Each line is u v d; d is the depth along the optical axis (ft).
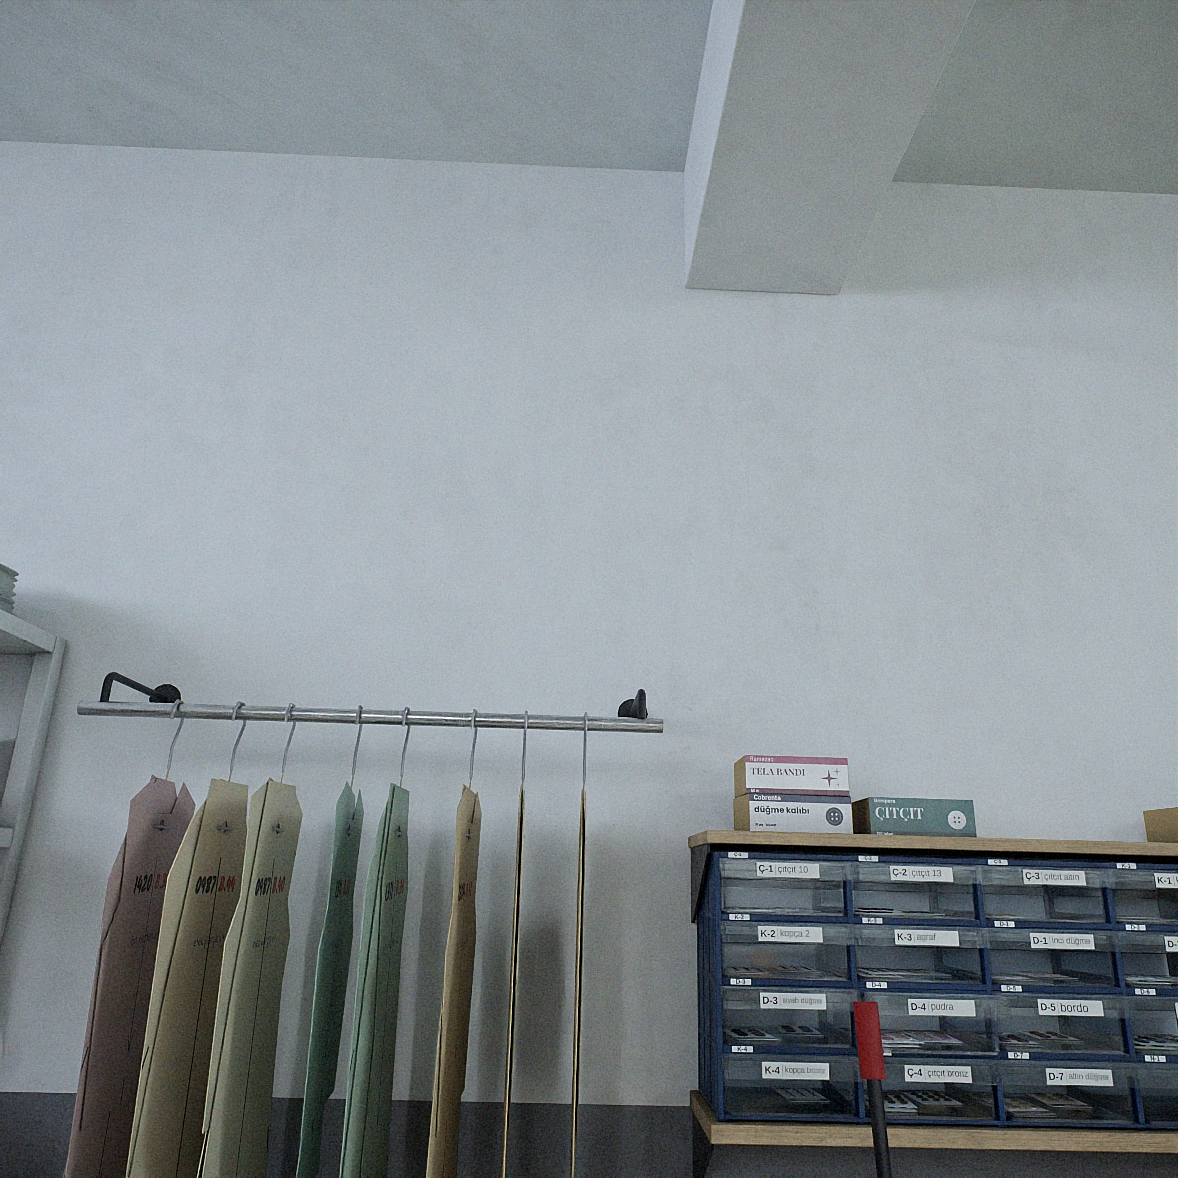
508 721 4.163
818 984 3.890
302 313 5.557
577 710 4.851
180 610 4.949
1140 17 4.852
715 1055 3.857
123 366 5.403
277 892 4.037
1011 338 5.670
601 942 4.495
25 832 4.522
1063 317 5.732
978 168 5.892
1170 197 6.057
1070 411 5.522
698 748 4.809
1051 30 4.938
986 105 5.419
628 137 5.722
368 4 4.896
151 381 5.378
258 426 5.309
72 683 4.806
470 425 5.357
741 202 4.970
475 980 4.422
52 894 4.479
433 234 5.769
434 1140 3.401
